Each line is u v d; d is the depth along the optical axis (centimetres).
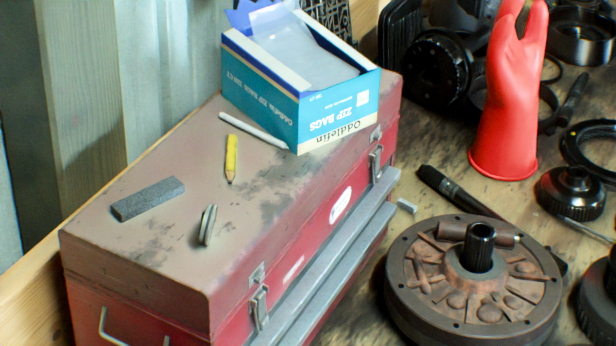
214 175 110.6
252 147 115.7
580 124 172.2
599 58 194.9
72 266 103.6
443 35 173.2
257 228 102.8
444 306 125.4
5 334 105.6
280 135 116.3
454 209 153.4
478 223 128.3
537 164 165.1
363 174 128.2
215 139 116.9
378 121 127.8
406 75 178.3
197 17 151.3
